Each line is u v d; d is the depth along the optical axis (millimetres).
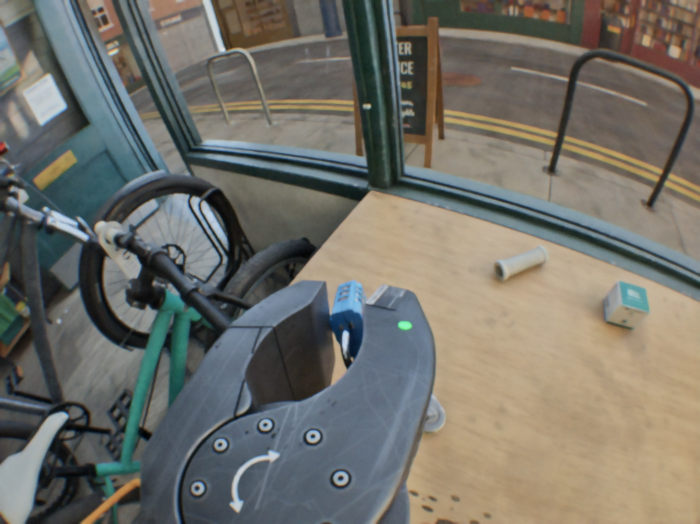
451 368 379
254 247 1359
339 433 64
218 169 1012
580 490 226
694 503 133
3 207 396
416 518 259
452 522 247
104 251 643
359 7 381
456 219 569
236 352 89
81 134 1268
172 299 469
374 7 391
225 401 72
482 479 274
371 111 534
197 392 75
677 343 292
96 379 1048
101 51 1232
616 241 438
